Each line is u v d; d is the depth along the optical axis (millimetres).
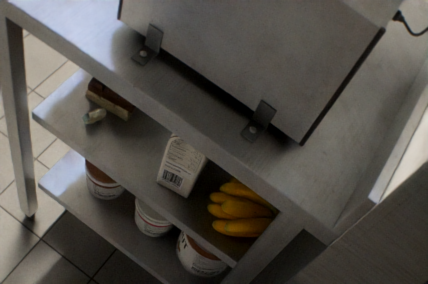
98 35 753
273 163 728
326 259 756
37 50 1821
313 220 715
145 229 1359
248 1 599
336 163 755
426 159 536
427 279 650
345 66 588
